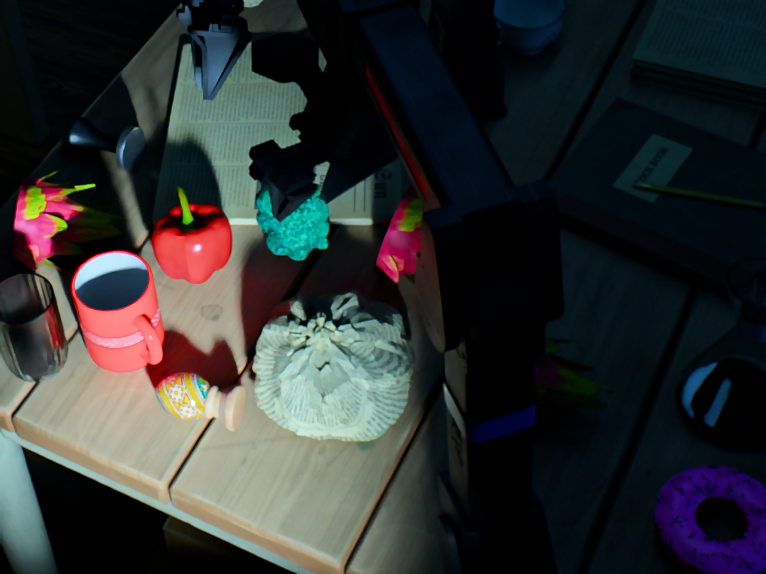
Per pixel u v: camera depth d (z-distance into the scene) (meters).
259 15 1.819
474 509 1.072
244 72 1.724
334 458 1.310
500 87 1.596
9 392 1.413
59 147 1.677
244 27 1.385
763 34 1.624
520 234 0.957
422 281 0.964
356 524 1.256
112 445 1.351
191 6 1.440
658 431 1.289
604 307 1.402
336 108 1.148
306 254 1.282
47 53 3.079
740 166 1.491
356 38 1.041
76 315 1.478
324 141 1.172
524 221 0.952
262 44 1.223
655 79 1.629
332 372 1.301
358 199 1.541
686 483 1.209
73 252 1.495
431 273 0.934
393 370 1.309
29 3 3.225
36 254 1.502
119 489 1.479
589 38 1.707
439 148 0.955
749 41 1.617
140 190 1.606
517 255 0.957
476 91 1.587
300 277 1.484
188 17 1.487
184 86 1.718
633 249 1.435
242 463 1.318
